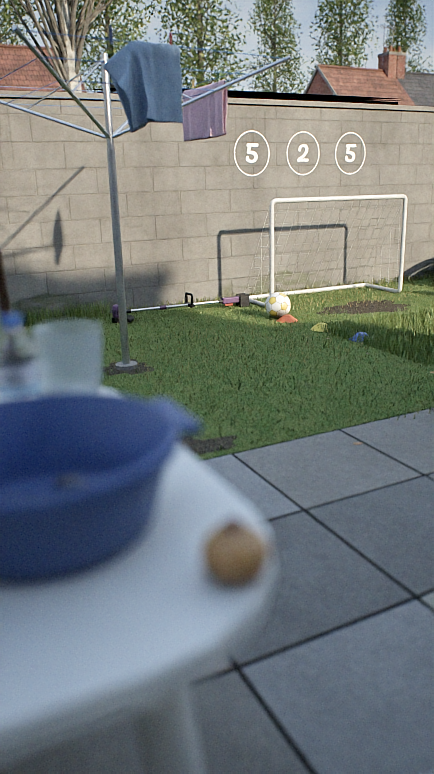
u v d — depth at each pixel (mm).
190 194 5684
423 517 2076
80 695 462
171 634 524
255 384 3518
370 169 6476
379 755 1212
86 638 522
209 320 5227
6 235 5080
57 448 804
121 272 3722
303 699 1354
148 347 4400
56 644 516
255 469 2469
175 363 3982
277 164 5990
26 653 506
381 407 3104
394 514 2101
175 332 4790
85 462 805
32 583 598
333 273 6615
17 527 546
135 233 5554
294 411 3084
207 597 571
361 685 1386
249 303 5928
